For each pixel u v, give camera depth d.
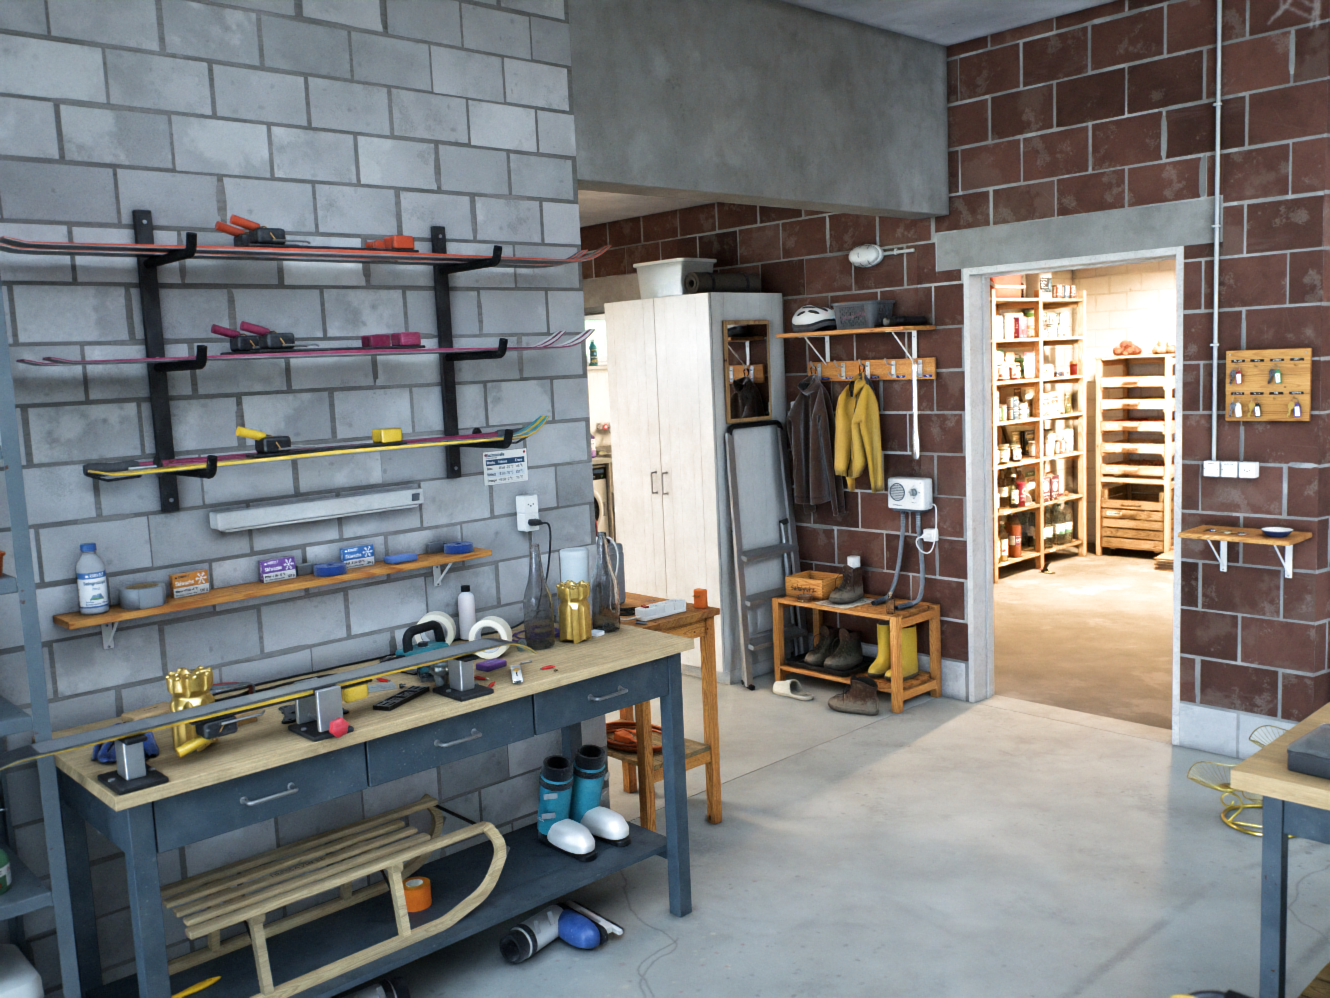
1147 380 8.720
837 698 5.464
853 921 3.436
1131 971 3.095
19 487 2.325
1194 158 4.484
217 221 2.932
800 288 5.991
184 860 3.052
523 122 3.658
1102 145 4.743
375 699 2.945
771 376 6.059
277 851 3.023
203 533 3.037
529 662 3.246
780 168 4.496
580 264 3.849
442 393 3.503
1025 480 8.774
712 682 4.144
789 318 6.068
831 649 5.894
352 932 3.049
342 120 3.238
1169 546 8.755
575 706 3.179
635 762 4.039
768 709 5.544
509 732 3.030
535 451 3.764
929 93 5.142
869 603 5.663
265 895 2.785
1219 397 4.517
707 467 5.844
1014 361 8.825
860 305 5.458
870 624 5.906
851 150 4.789
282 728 2.736
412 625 3.486
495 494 3.665
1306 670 4.397
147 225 2.877
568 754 3.834
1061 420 9.612
